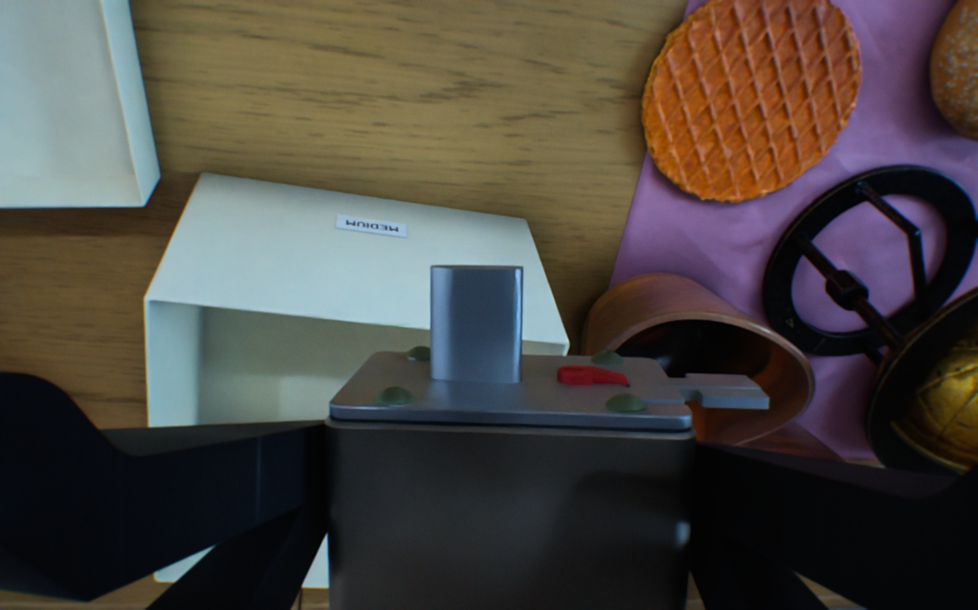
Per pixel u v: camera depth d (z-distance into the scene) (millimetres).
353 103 324
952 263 402
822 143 351
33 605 391
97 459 52
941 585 52
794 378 334
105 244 347
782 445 387
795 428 407
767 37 321
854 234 390
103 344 377
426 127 333
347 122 328
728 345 377
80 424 50
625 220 371
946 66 326
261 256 286
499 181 351
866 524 61
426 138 336
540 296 305
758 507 80
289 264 285
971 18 315
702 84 329
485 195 355
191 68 308
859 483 64
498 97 329
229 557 86
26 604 391
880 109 353
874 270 405
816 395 452
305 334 385
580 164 351
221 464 71
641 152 351
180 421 344
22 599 392
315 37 307
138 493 58
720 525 90
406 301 281
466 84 324
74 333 372
